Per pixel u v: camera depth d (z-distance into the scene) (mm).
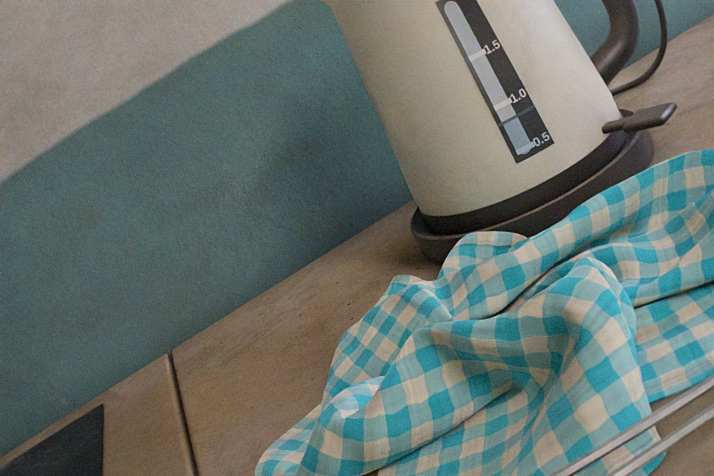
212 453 516
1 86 675
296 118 744
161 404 636
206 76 718
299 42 733
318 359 564
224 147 732
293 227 760
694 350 356
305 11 730
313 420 479
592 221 447
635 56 818
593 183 536
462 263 537
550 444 327
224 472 486
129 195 718
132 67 701
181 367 688
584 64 559
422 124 554
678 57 754
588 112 548
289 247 762
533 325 362
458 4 519
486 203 555
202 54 714
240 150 736
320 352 572
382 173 773
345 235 774
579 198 535
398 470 396
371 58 557
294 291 715
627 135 580
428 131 553
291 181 753
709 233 407
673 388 344
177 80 712
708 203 420
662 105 530
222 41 716
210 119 725
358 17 547
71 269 716
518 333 365
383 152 770
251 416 536
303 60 737
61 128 694
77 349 729
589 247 474
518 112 532
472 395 400
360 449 389
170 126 718
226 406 571
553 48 540
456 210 570
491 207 554
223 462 498
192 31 708
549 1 554
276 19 725
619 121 546
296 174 753
